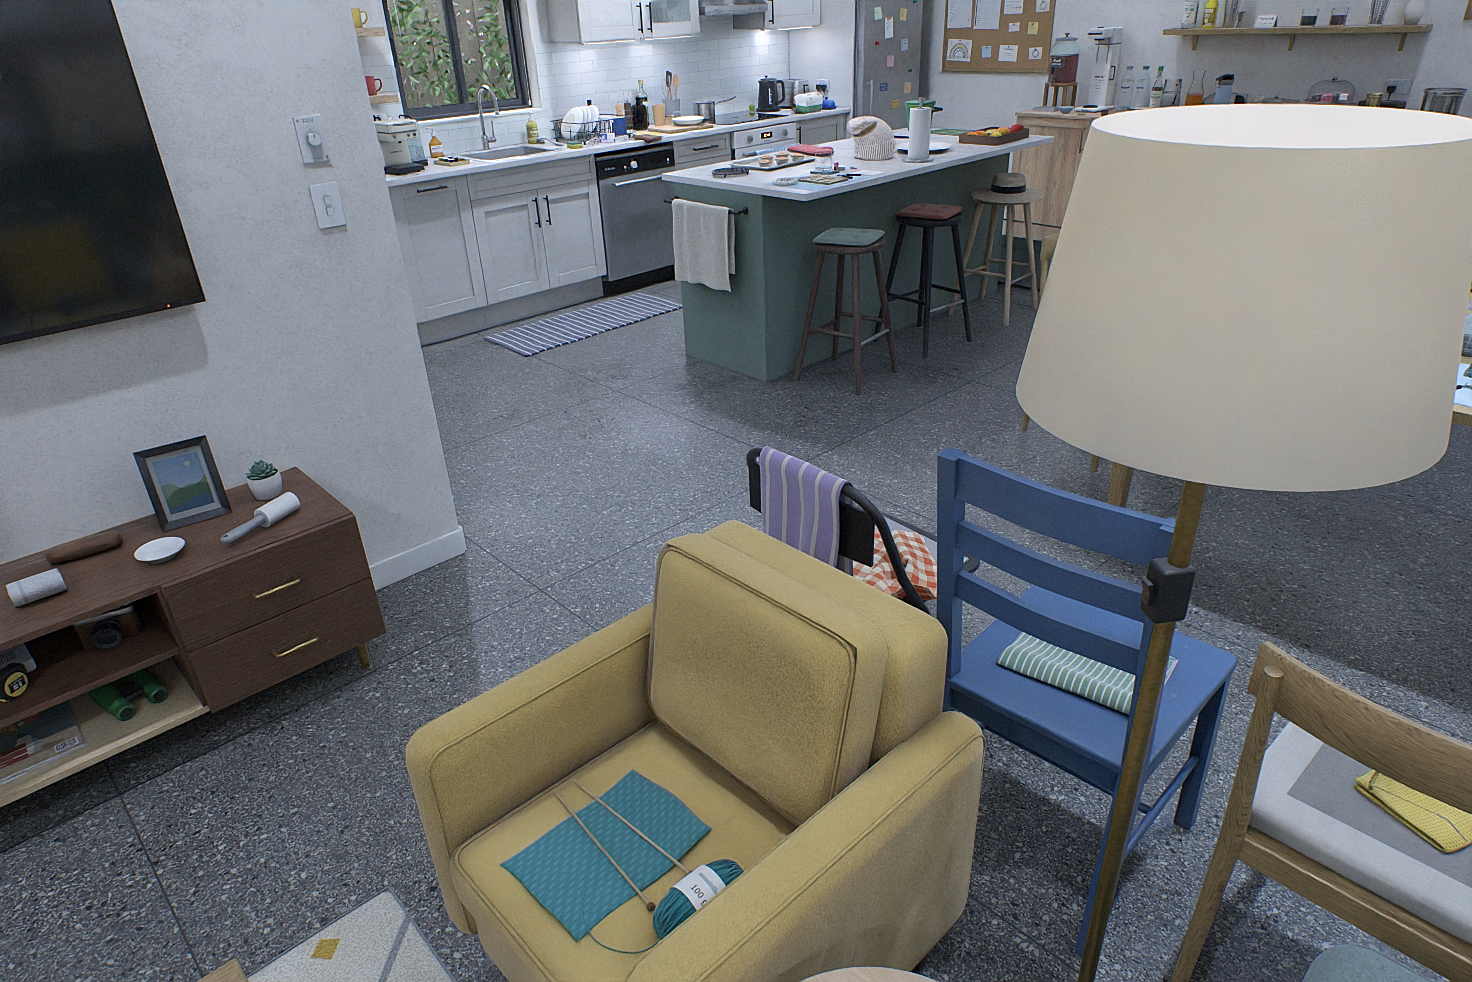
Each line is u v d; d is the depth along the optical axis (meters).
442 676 2.567
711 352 4.662
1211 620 2.644
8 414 2.162
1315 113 0.894
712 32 6.432
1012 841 1.988
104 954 1.838
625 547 3.139
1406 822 1.428
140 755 2.339
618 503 3.419
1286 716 1.283
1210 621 2.640
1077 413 0.832
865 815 1.312
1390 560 2.875
